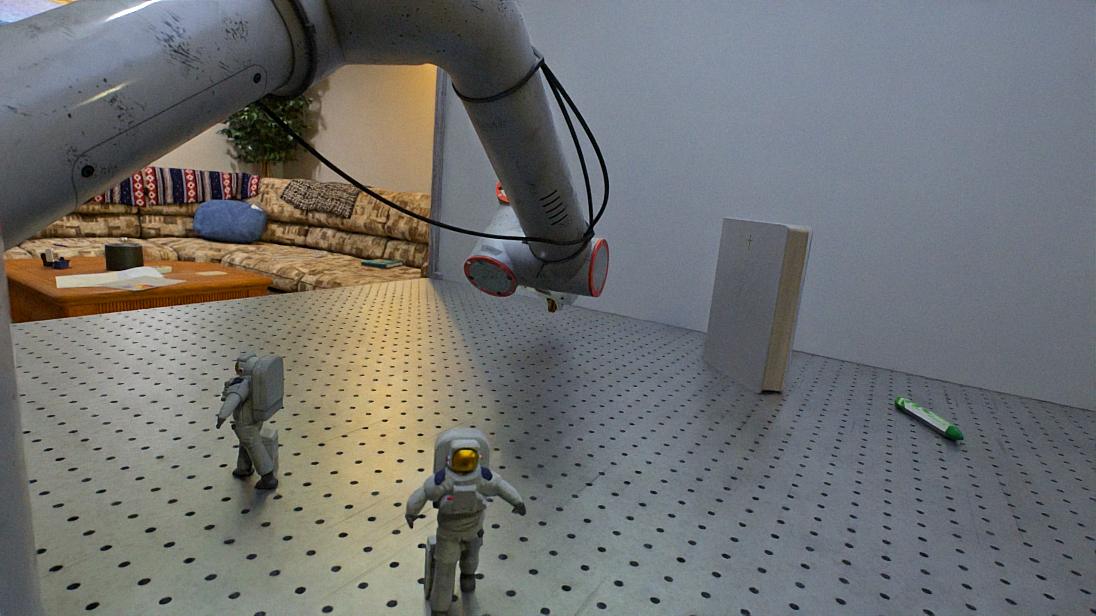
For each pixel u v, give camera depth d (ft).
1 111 0.857
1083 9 2.547
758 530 1.431
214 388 2.020
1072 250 2.672
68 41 0.953
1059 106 2.632
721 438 1.989
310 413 1.885
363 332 2.934
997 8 2.705
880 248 3.089
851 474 1.796
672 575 1.226
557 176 1.886
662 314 3.804
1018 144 2.728
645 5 3.604
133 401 1.849
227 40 1.169
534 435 1.875
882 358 3.150
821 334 3.300
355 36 1.392
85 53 0.962
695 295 3.669
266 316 3.075
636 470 1.694
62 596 1.009
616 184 3.862
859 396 2.614
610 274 3.971
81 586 1.037
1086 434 2.369
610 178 3.880
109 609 0.991
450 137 4.572
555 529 1.357
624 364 2.787
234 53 1.186
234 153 16.178
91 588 1.035
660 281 3.783
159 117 1.070
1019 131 2.720
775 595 1.191
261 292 9.389
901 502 1.642
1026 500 1.722
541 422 1.987
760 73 3.298
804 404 2.435
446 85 4.519
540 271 2.255
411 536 1.279
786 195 3.307
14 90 0.875
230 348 2.483
